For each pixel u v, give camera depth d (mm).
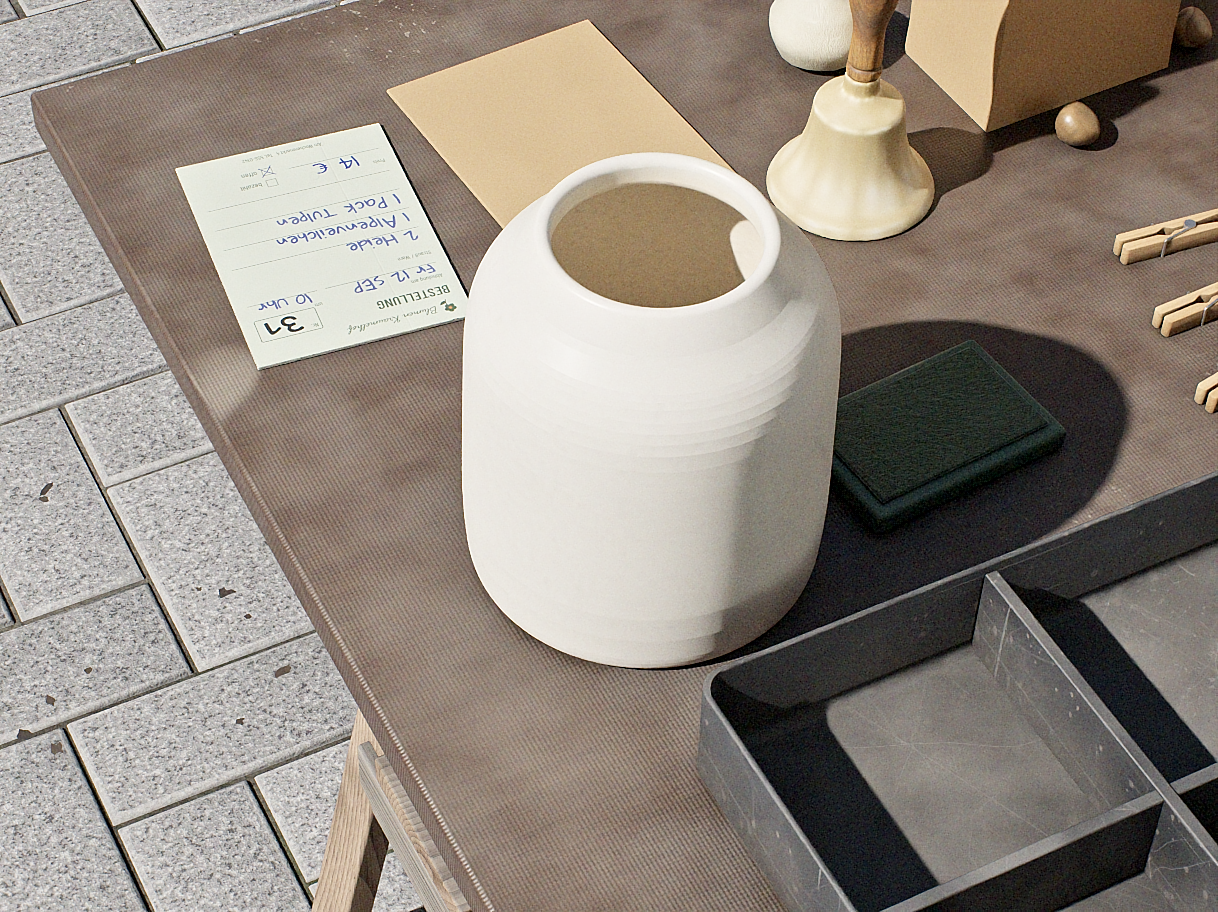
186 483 2139
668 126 1281
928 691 1036
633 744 1020
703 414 943
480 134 1274
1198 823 937
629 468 954
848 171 1217
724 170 990
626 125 1281
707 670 1047
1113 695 1037
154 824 1905
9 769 1936
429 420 1141
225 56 1316
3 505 2121
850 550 1093
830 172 1221
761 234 977
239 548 2092
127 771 1936
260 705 1982
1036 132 1288
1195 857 938
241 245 1214
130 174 1251
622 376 940
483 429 993
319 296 1191
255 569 2077
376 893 1867
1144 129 1292
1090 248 1229
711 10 1352
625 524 976
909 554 1092
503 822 993
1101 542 1045
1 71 2511
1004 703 1033
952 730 1023
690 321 936
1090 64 1294
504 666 1046
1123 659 1050
